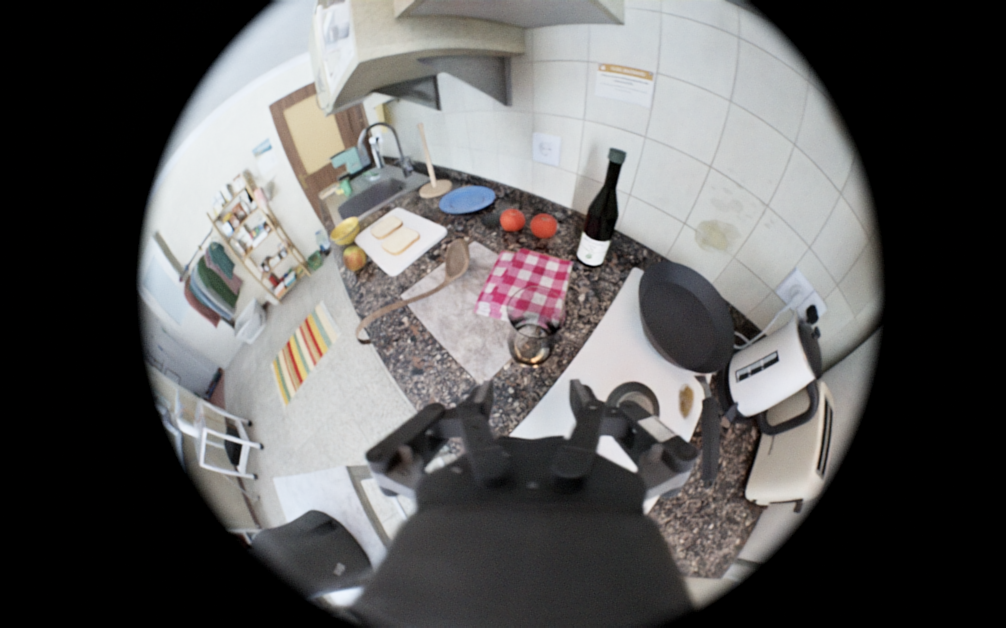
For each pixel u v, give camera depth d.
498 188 0.710
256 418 0.721
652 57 0.166
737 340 0.325
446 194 0.704
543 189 0.603
